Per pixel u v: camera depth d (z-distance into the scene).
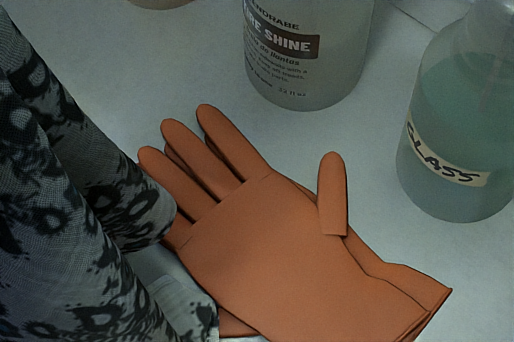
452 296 0.730
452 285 0.734
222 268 0.724
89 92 0.794
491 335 0.719
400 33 0.815
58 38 0.812
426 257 0.742
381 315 0.711
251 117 0.786
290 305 0.714
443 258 0.742
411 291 0.725
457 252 0.743
